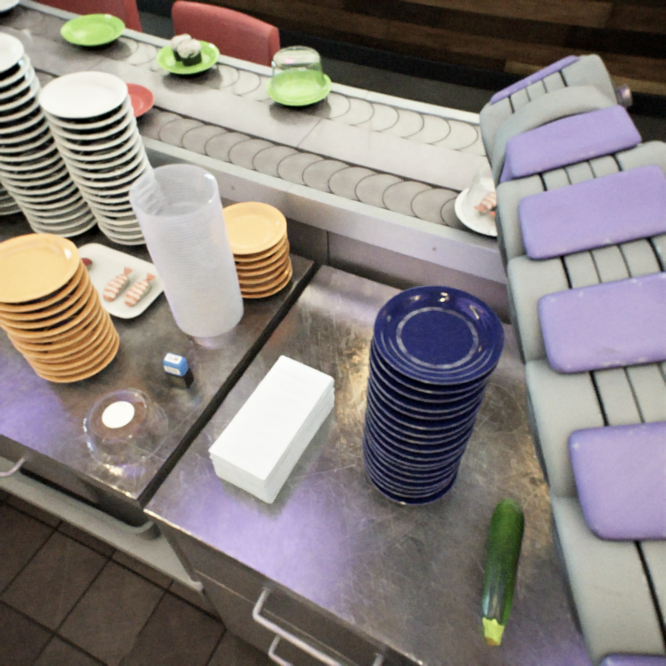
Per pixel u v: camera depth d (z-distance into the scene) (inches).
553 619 32.74
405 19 130.68
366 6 132.66
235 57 87.83
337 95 55.39
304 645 36.82
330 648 42.44
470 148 49.39
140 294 47.65
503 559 32.96
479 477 37.72
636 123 121.66
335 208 45.48
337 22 138.11
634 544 10.72
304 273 49.89
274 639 46.31
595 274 12.45
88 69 58.85
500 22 122.80
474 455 38.67
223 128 52.80
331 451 39.14
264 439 36.16
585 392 11.52
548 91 17.64
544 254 13.08
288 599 37.96
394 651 32.15
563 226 13.21
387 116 52.91
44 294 35.81
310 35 143.27
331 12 137.22
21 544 72.33
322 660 36.41
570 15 117.02
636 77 119.46
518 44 124.15
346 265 50.35
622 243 12.76
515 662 31.56
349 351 44.39
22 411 42.12
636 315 11.63
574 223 13.16
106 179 51.37
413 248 44.71
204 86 56.71
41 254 38.61
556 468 11.49
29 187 52.20
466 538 35.37
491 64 129.16
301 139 50.96
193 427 41.09
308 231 49.50
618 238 12.67
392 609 33.12
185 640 64.98
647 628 10.42
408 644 32.09
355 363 43.66
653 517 10.47
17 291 36.58
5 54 43.48
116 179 51.71
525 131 16.38
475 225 42.08
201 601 67.26
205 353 44.76
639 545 10.77
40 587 69.23
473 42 127.64
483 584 32.86
